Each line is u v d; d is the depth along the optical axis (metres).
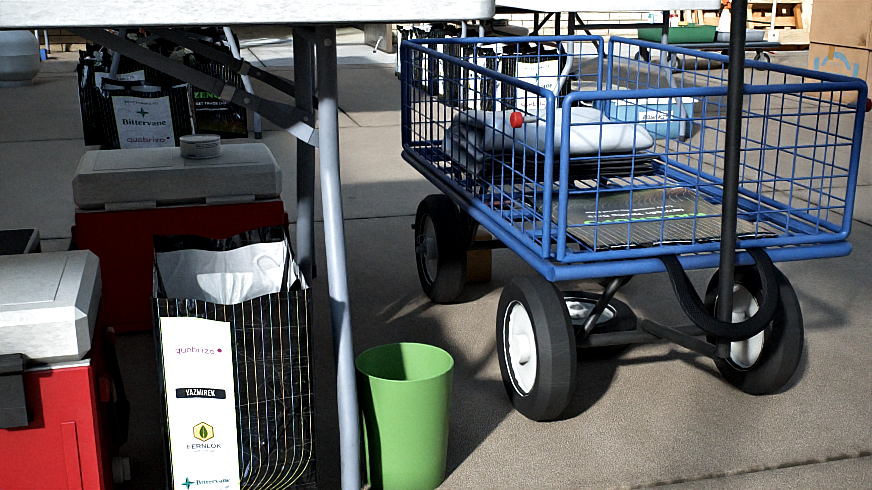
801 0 8.418
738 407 1.757
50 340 1.227
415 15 1.188
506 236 1.634
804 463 1.575
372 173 3.656
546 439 1.641
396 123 4.753
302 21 1.158
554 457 1.582
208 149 2.131
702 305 1.757
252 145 2.287
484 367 1.929
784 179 1.521
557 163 2.005
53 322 1.222
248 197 2.067
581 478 1.518
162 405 1.281
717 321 1.451
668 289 2.380
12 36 5.994
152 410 1.747
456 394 1.810
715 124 4.721
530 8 3.957
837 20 5.395
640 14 9.188
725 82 6.297
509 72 4.400
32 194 3.335
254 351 1.293
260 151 2.220
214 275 1.583
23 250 2.280
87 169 2.032
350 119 4.871
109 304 2.058
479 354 1.992
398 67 6.392
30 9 1.079
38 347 1.226
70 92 5.845
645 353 1.997
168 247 1.552
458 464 1.560
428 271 2.325
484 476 1.524
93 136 4.193
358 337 2.081
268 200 2.086
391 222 2.982
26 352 1.224
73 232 2.043
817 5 5.550
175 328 1.256
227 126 4.340
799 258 1.557
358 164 3.815
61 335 1.229
